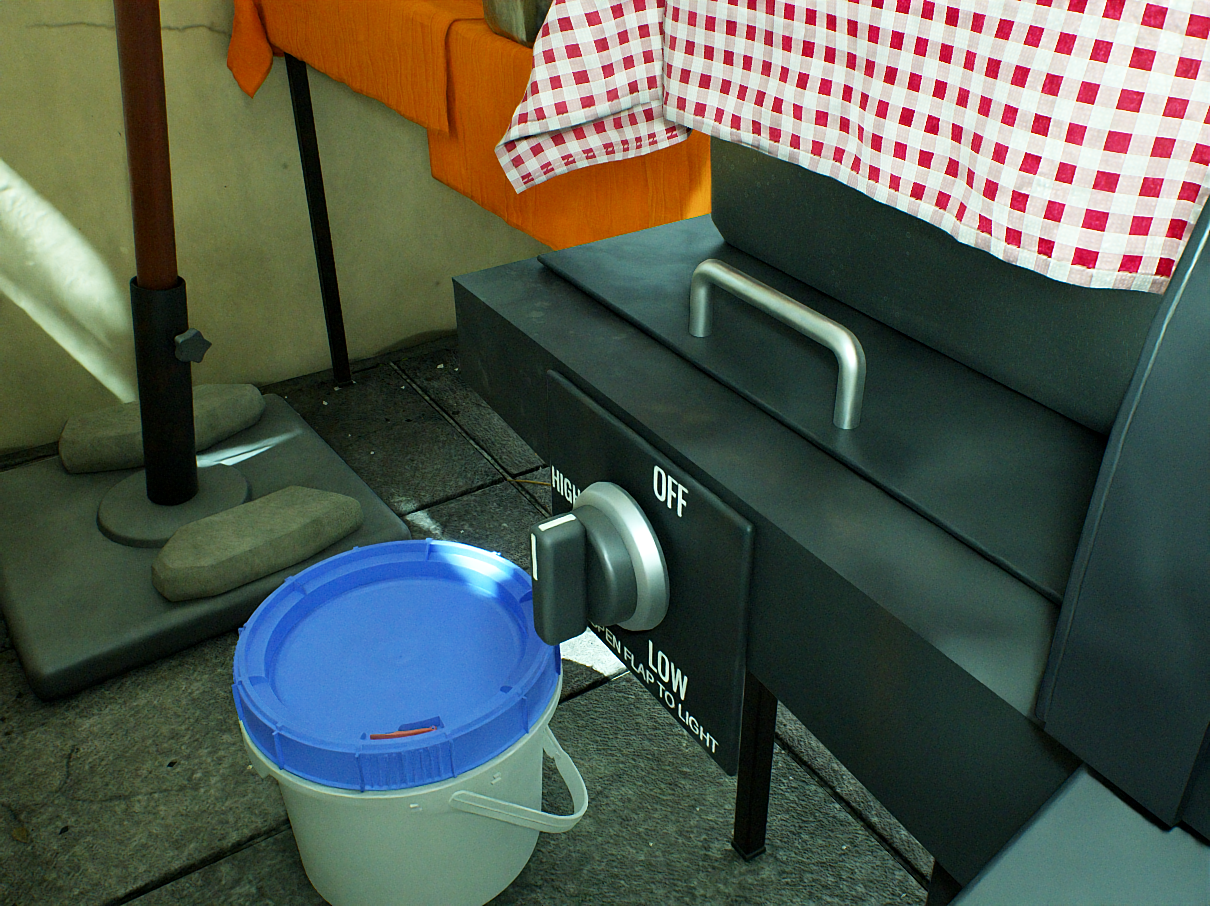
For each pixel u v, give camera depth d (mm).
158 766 1318
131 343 1910
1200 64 262
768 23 370
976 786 278
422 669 1104
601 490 376
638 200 954
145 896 1173
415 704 1062
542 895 1168
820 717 327
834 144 360
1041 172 290
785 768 1307
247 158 1877
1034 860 229
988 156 303
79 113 1716
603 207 1007
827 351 398
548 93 448
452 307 2212
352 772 990
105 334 1880
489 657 1115
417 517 1730
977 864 286
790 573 319
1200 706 198
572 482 414
